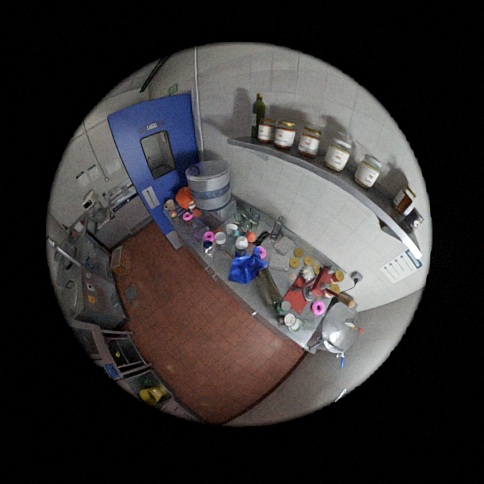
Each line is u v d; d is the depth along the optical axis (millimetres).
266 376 867
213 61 317
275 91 373
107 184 1471
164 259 1831
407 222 193
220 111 675
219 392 711
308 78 221
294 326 619
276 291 673
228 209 1087
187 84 579
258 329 1276
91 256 1057
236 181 1102
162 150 1941
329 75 148
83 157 773
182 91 671
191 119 891
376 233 442
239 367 963
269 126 436
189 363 949
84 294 588
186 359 979
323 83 202
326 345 541
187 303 1451
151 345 1007
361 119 215
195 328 1256
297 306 695
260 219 1168
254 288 795
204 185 773
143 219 2036
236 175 1051
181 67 412
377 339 327
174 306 1406
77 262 701
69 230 958
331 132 366
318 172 364
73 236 996
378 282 517
